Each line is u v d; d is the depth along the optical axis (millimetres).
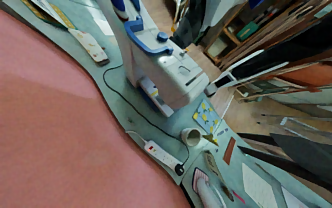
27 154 115
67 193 113
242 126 1454
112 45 430
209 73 1625
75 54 365
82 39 359
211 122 428
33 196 104
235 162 408
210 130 415
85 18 432
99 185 130
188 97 114
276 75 1228
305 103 1750
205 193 297
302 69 1184
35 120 137
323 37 349
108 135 224
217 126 447
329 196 532
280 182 433
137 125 351
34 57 254
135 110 366
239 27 1421
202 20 195
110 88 361
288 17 1183
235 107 1571
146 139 343
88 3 461
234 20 1439
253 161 435
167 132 371
